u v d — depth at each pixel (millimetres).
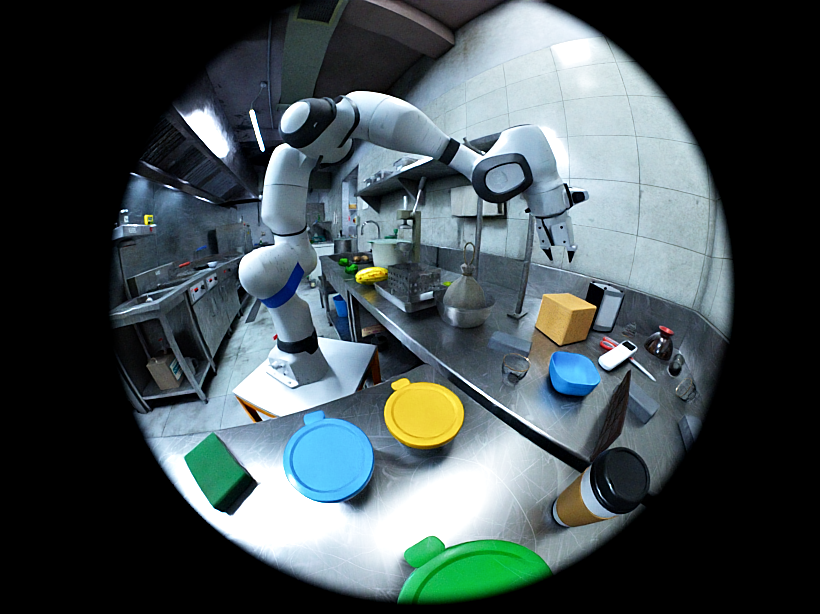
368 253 1994
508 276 885
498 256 917
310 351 453
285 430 186
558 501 89
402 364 859
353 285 865
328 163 374
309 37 386
